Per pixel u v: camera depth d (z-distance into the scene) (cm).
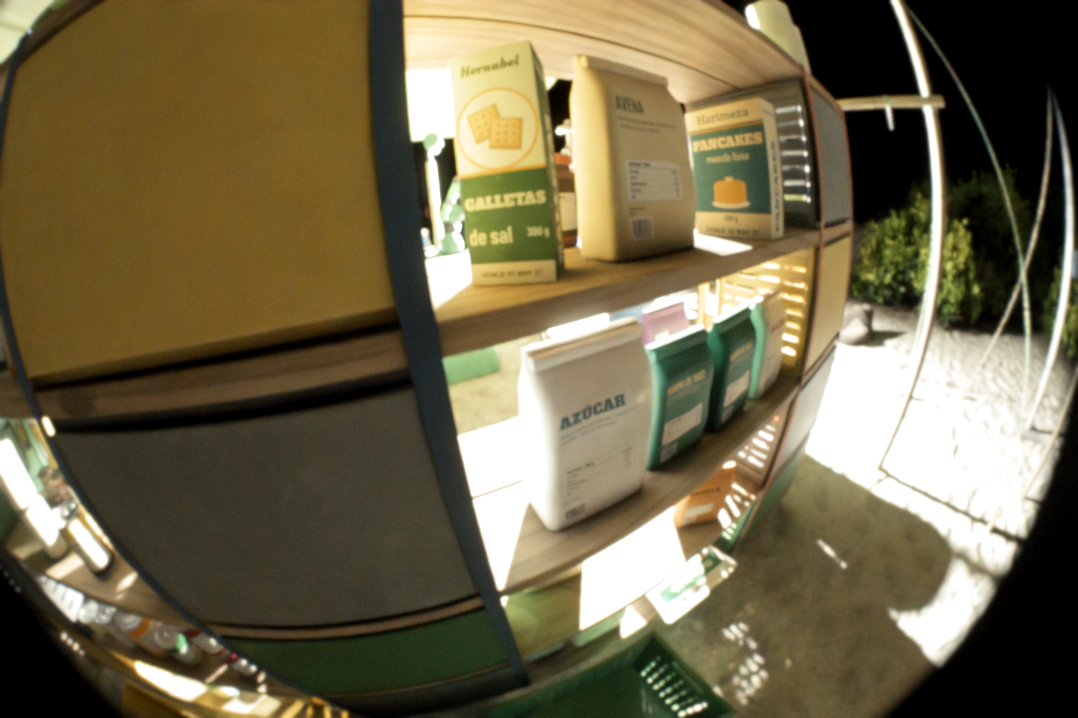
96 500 9.0
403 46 15.8
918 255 148.2
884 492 55.7
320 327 18.1
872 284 211.2
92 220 9.5
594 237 33.2
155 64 9.6
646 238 31.3
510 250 26.9
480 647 28.4
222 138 13.0
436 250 236.3
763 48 32.7
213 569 14.4
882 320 182.8
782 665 23.6
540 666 45.3
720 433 45.7
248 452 15.8
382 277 18.0
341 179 16.2
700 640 45.4
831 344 61.3
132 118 9.8
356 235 17.1
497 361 241.2
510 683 36.5
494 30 34.9
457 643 26.5
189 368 14.1
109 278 10.7
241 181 14.0
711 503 53.8
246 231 14.6
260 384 15.9
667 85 33.3
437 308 22.7
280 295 15.8
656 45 38.6
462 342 20.5
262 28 12.4
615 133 28.4
